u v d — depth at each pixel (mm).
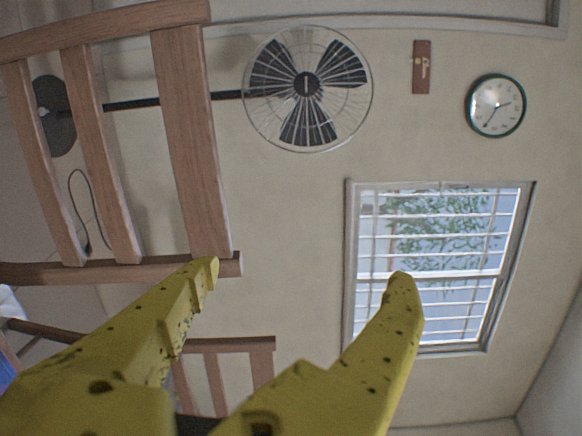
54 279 536
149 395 50
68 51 388
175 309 93
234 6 1388
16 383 56
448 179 1575
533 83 1335
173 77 415
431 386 2238
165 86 421
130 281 542
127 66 1453
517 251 1752
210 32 1365
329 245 1785
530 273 1770
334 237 1762
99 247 1559
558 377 1897
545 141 1442
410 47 1335
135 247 526
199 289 108
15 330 975
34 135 432
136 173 1689
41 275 532
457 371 2156
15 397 53
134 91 1504
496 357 2081
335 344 2101
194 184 481
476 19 1246
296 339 2105
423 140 1505
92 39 378
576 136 1411
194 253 536
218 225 509
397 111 1460
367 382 67
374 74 1399
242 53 1403
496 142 1473
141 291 1944
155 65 409
